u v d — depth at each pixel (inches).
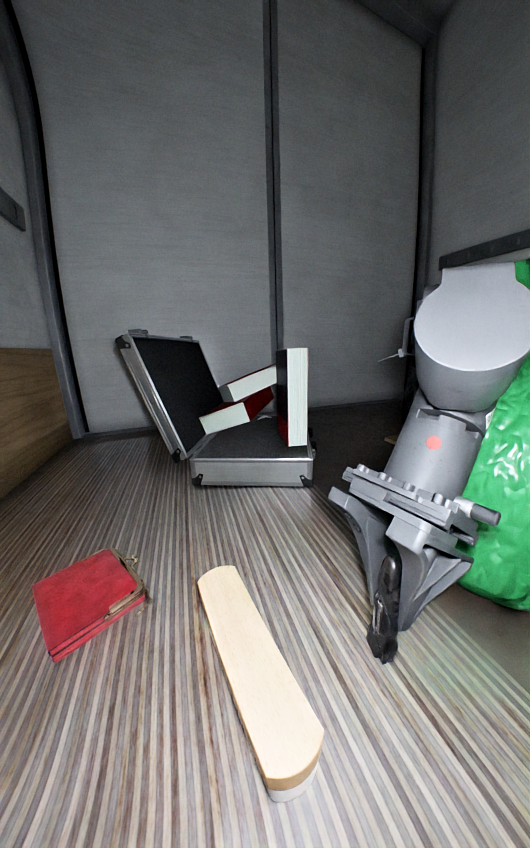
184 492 18.81
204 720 6.36
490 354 4.11
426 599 7.26
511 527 7.87
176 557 12.59
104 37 22.73
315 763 4.57
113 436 33.00
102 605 8.73
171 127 27.85
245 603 7.89
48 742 5.49
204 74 27.02
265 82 29.55
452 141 35.68
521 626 8.21
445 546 5.46
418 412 7.08
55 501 17.53
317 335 43.44
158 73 25.39
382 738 5.82
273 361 41.89
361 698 6.79
